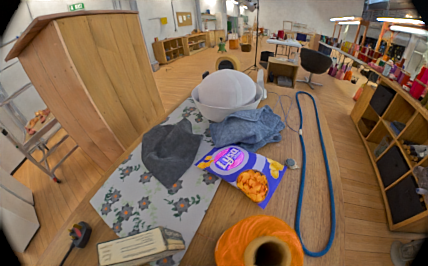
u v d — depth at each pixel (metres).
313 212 0.208
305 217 0.204
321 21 8.952
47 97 0.502
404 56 3.289
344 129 1.384
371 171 0.902
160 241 0.128
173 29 4.405
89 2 1.641
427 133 0.431
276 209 0.226
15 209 0.427
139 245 0.122
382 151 0.885
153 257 0.133
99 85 0.604
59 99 0.522
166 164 0.297
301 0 8.515
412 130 0.529
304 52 2.001
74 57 0.412
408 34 2.704
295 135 0.365
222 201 0.250
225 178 0.261
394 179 0.607
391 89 0.857
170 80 2.898
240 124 0.326
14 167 1.037
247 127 0.307
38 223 0.601
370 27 5.939
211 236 0.202
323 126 0.384
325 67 1.909
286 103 0.494
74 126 0.678
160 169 0.292
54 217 0.724
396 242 0.381
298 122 0.406
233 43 5.262
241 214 0.228
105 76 0.642
